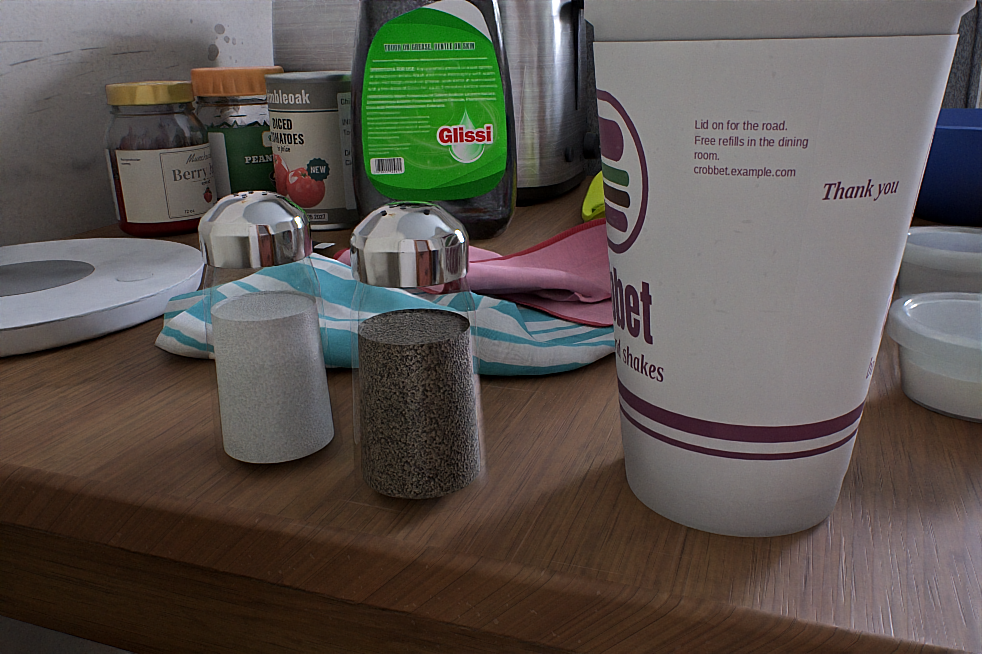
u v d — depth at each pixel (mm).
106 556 334
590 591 210
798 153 183
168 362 364
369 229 224
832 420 216
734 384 209
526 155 666
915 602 200
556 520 238
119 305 389
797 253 193
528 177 672
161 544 259
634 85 197
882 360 348
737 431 214
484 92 540
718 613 200
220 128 646
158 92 578
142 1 692
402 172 551
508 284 398
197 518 250
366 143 544
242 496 254
